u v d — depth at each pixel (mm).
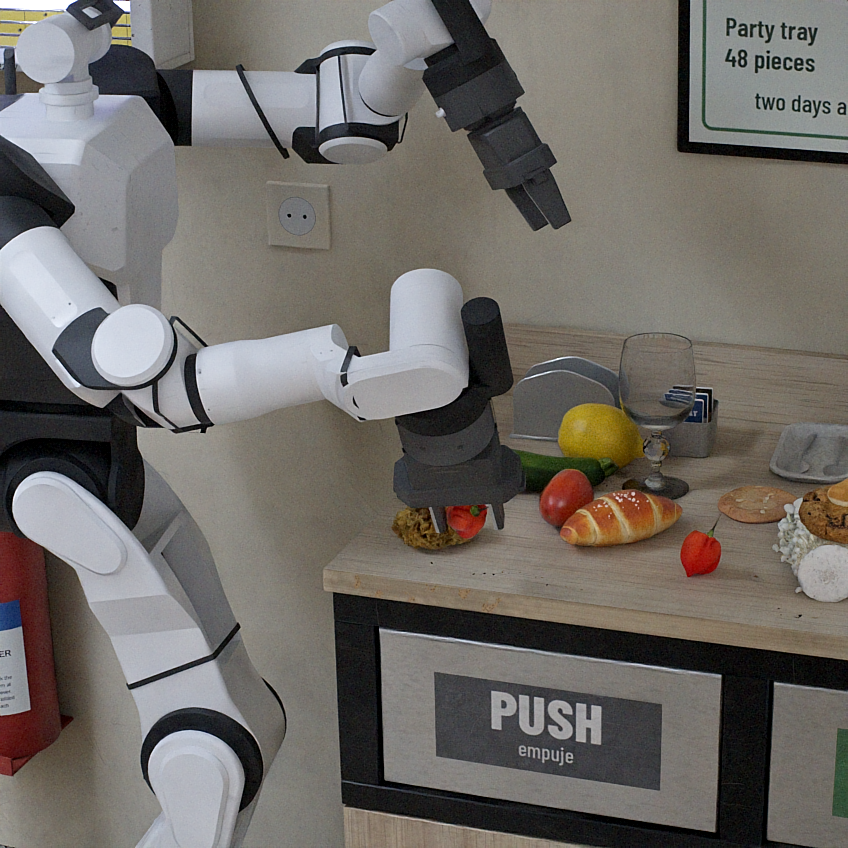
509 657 2269
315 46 2741
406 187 2762
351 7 2707
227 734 2532
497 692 2287
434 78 2341
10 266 2104
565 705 2264
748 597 2197
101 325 2030
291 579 3013
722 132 2582
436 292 2003
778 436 2611
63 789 3279
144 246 2378
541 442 2610
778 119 2553
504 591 2225
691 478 2494
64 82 2344
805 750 2187
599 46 2615
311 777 3112
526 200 2428
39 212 2147
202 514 3028
